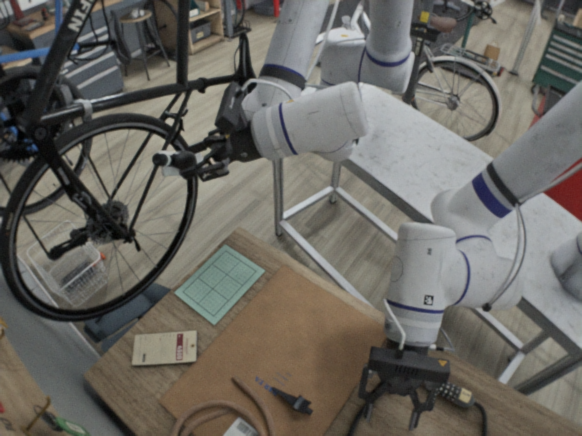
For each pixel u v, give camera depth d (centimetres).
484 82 217.1
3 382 27.7
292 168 246.4
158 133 95.7
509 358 155.5
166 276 188.6
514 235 99.3
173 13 317.6
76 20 59.9
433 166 118.9
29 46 251.7
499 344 163.2
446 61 224.7
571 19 618.5
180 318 78.0
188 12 82.3
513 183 56.6
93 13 248.0
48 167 71.8
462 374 69.6
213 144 69.0
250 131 62.9
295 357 72.4
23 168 248.2
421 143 127.2
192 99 306.7
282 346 73.9
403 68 116.3
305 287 83.4
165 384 68.0
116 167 246.8
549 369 87.5
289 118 59.6
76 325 167.1
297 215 218.4
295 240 190.0
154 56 372.3
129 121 85.1
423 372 48.9
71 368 74.5
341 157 77.1
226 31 386.1
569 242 89.1
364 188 234.6
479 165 120.2
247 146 63.6
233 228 211.1
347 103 57.0
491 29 479.4
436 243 54.6
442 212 68.5
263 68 74.2
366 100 145.8
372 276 190.6
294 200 226.6
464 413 64.0
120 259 195.0
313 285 83.8
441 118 294.1
